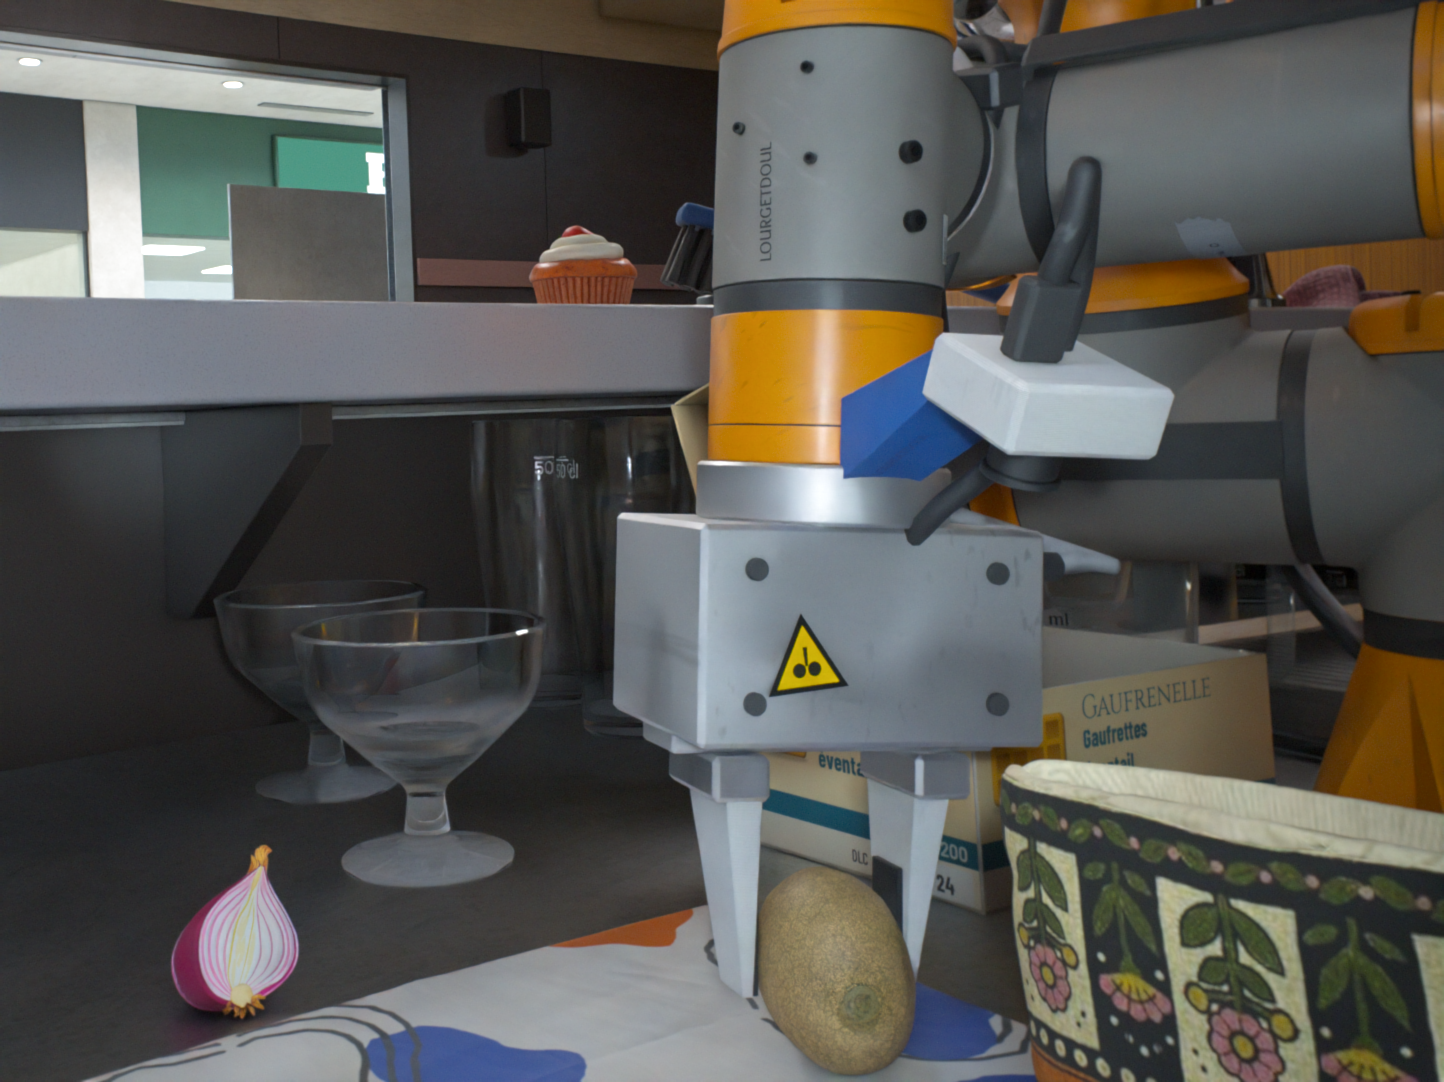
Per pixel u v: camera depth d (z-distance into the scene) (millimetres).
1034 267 492
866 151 416
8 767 840
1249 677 638
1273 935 256
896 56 418
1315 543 601
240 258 6841
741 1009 468
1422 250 3896
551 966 506
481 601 1009
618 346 795
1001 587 424
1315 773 750
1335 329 613
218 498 828
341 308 706
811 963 410
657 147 6610
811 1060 433
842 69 417
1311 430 587
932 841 440
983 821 551
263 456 782
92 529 867
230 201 6822
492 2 6154
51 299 633
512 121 6113
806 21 419
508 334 757
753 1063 431
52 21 5181
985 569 423
